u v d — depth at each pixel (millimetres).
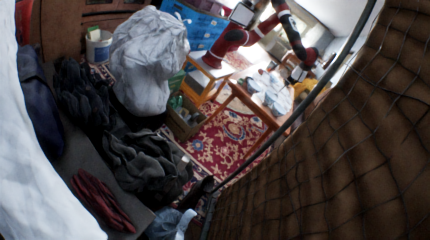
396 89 124
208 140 1244
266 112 976
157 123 1003
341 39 3555
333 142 264
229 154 1250
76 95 372
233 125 1536
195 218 766
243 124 1632
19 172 60
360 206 130
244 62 3188
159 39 562
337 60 280
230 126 1502
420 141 56
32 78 166
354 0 1364
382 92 162
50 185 97
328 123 305
